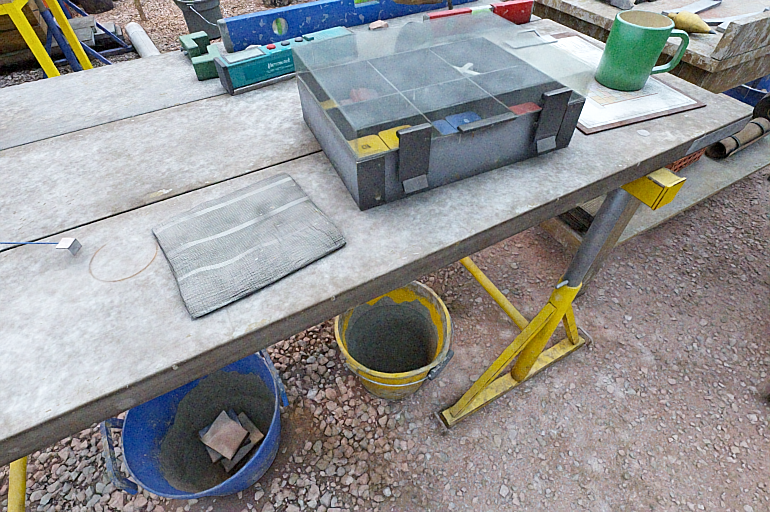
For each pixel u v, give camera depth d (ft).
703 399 3.566
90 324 1.141
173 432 3.203
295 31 2.524
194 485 3.078
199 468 3.202
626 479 3.136
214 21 9.072
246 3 11.073
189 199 1.506
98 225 1.416
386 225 1.402
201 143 1.759
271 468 3.226
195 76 2.208
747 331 4.026
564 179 1.567
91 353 1.079
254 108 1.960
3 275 1.265
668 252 4.759
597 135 1.776
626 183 1.724
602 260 3.866
